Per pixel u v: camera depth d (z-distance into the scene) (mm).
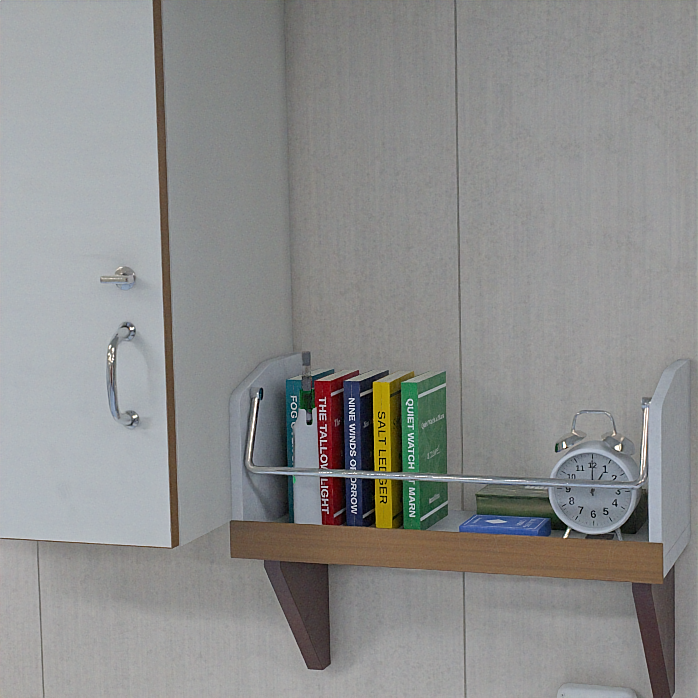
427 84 2103
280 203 2151
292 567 2096
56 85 1857
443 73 2095
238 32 2018
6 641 2390
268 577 2080
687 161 2010
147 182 1835
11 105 1878
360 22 2122
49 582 2357
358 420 2030
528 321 2094
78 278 1875
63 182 1868
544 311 2086
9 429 1924
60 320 1888
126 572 2316
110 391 1826
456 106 2095
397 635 2196
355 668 2221
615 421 2072
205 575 2277
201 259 1929
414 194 2124
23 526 1932
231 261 2009
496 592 2146
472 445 2135
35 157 1875
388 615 2197
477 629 2160
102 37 1833
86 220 1863
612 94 2030
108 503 1893
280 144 2148
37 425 1912
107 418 1882
